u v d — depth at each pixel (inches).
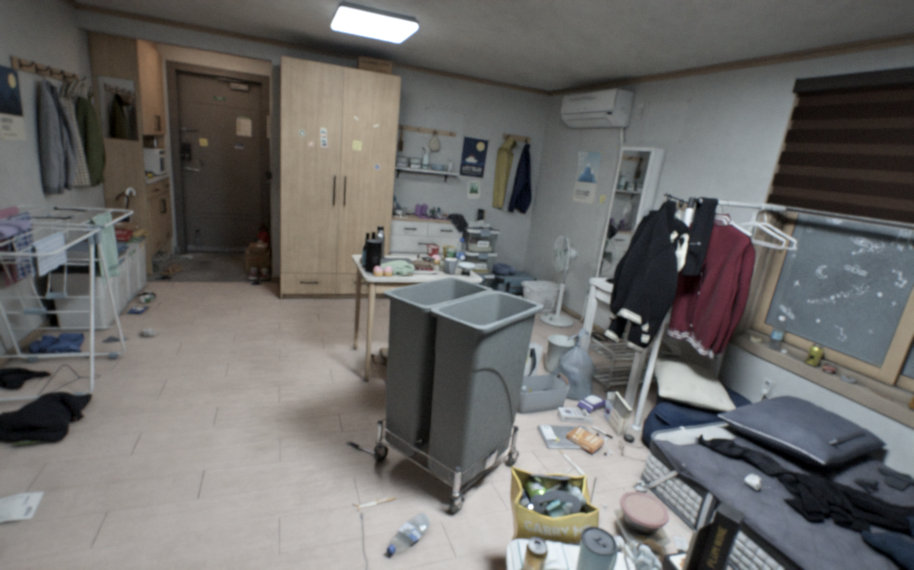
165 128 199.93
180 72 201.47
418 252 191.69
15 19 113.23
